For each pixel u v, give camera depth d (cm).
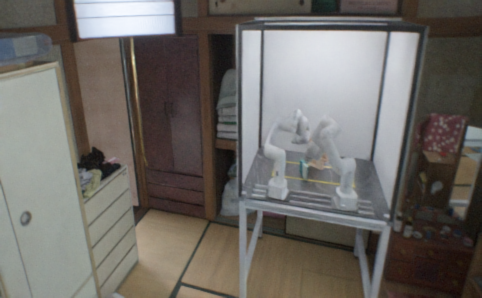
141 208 373.1
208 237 324.1
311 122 273.3
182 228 338.0
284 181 214.2
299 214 205.3
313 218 203.6
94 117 343.1
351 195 198.2
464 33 224.0
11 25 190.9
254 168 256.7
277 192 209.3
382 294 256.2
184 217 355.5
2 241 154.0
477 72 229.7
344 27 166.9
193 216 356.7
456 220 266.1
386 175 217.3
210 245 313.3
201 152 327.9
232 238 322.0
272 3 261.6
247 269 251.6
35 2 205.5
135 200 370.5
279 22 253.4
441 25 225.3
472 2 218.8
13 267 160.9
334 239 309.9
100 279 239.7
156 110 329.7
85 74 328.6
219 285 268.7
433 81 240.1
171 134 332.9
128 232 273.2
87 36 105.7
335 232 307.2
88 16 103.9
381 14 237.0
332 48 250.1
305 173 237.1
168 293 262.2
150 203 372.2
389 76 228.5
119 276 264.7
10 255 158.7
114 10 106.3
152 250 308.7
